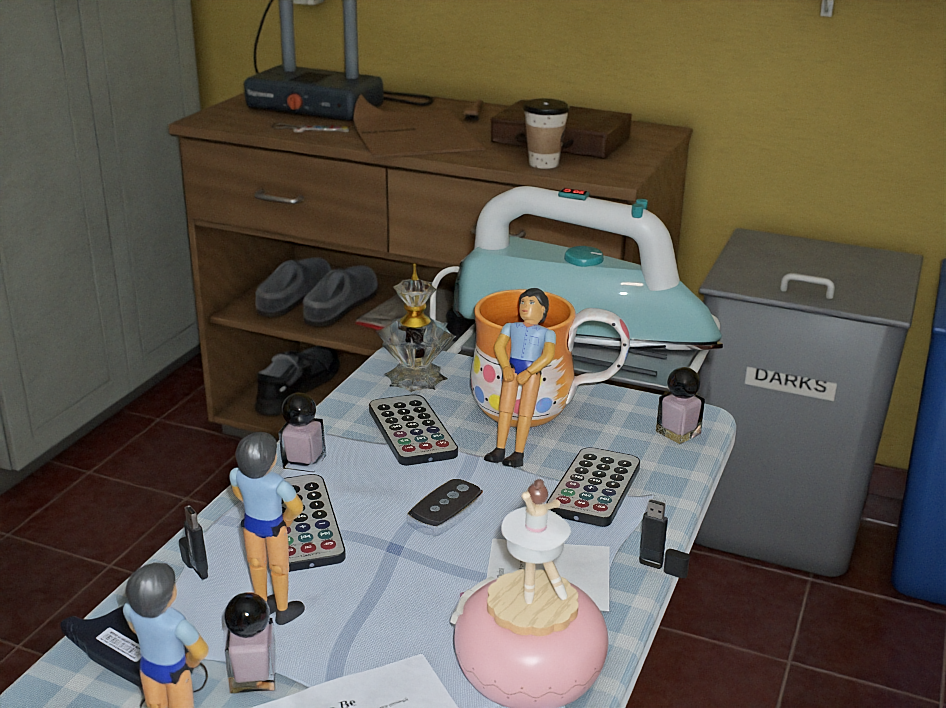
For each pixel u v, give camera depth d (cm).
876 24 214.5
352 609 81.9
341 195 224.3
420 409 105.3
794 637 211.8
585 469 96.3
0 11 214.7
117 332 264.6
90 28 237.8
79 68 237.0
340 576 85.2
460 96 253.1
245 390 276.2
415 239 222.0
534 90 245.9
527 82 245.7
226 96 276.6
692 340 119.9
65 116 235.8
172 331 284.6
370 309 259.9
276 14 262.2
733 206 239.6
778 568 229.8
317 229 229.8
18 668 201.9
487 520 91.8
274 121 234.9
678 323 119.4
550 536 70.7
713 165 237.6
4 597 218.9
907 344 237.5
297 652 77.9
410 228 221.4
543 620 72.1
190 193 238.4
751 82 227.7
